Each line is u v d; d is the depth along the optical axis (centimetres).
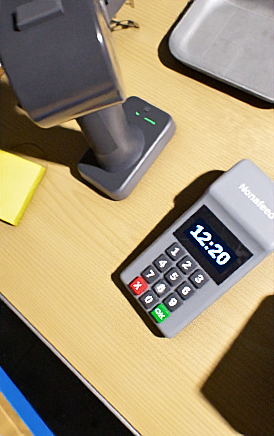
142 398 33.1
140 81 42.1
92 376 34.6
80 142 41.7
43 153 42.5
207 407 31.7
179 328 31.9
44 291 37.9
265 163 36.3
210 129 38.6
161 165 38.7
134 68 42.8
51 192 40.8
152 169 38.8
